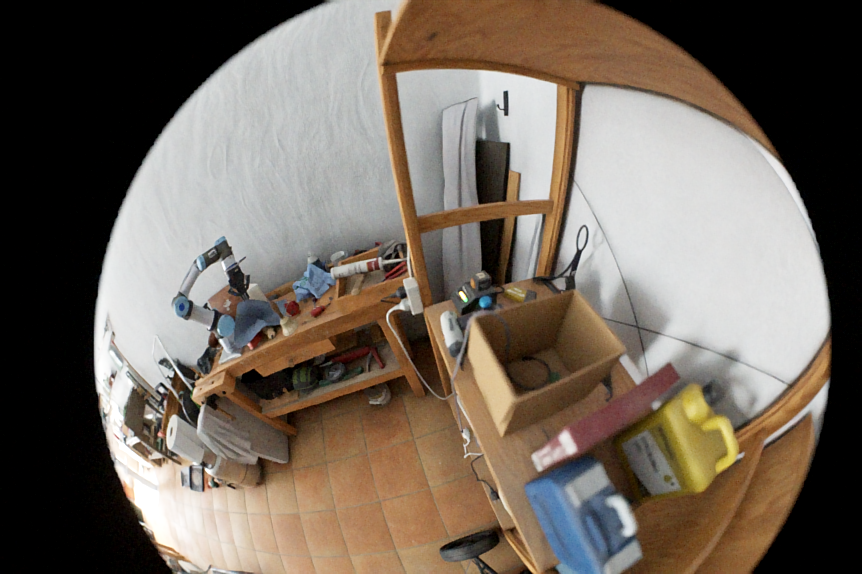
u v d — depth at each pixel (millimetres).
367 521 1017
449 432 1363
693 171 191
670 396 452
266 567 624
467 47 143
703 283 290
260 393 1018
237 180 491
